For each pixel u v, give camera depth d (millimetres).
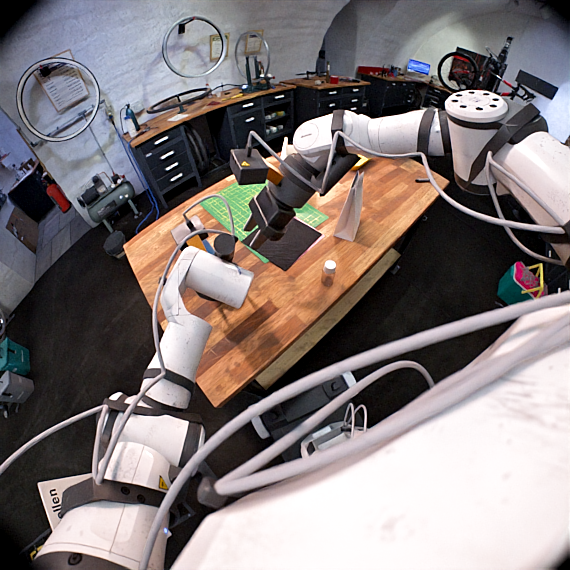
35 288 1705
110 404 183
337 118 274
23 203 2081
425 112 214
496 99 130
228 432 100
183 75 1335
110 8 567
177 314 287
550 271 1344
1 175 1662
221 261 344
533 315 71
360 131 275
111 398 197
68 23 476
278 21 1526
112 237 1760
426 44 2909
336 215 806
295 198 397
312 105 2271
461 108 154
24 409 1008
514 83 2174
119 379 1275
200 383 524
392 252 1512
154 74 1394
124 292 1639
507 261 1731
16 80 502
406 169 996
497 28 1617
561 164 92
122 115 1521
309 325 603
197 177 2174
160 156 1705
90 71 811
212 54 1560
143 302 1589
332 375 95
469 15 1718
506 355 54
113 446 117
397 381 1272
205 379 530
